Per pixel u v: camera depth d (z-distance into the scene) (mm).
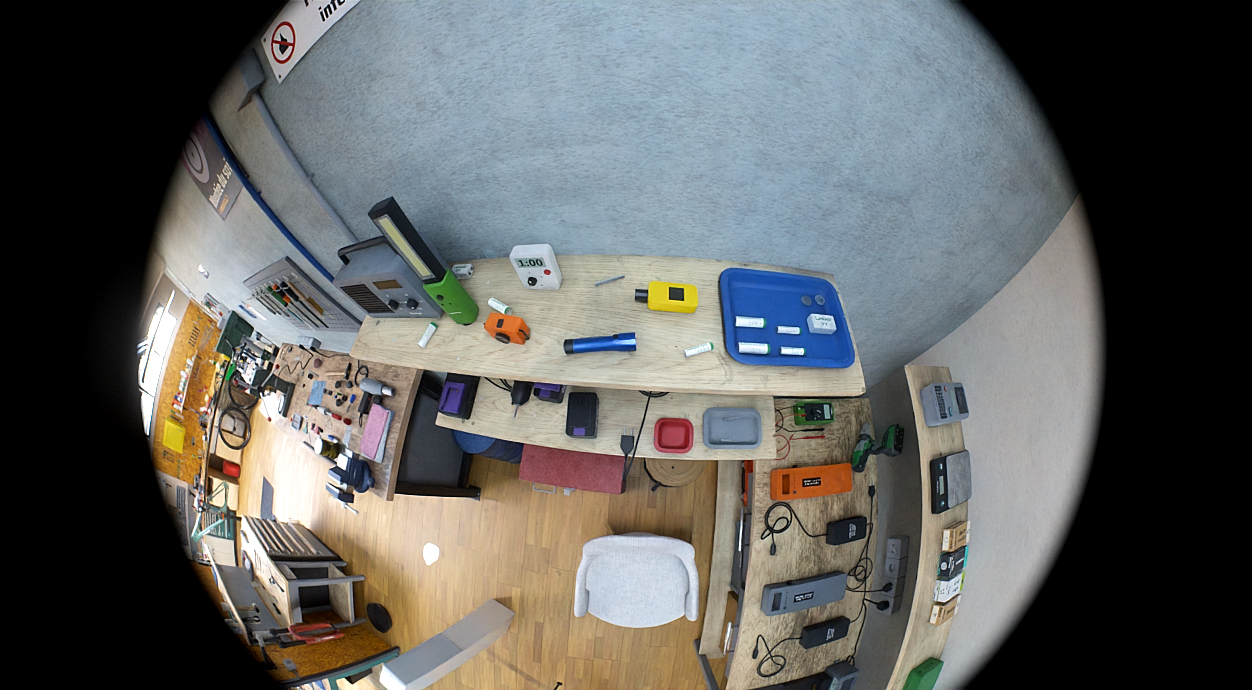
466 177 356
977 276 316
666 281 464
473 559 1487
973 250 272
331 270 556
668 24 167
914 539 496
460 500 1690
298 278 556
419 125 262
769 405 728
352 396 1101
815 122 231
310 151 230
